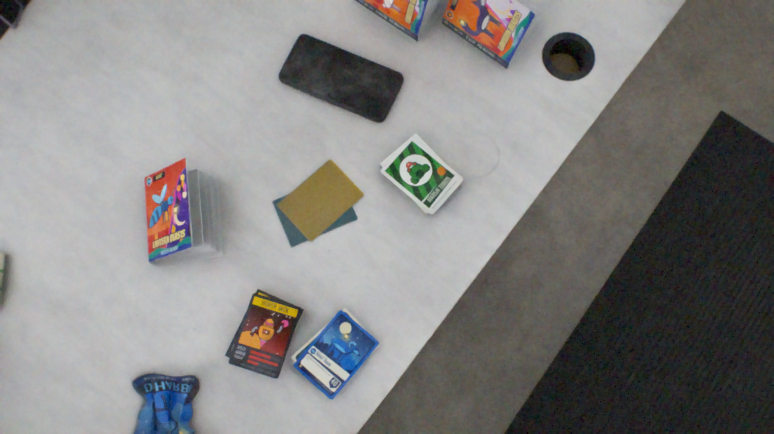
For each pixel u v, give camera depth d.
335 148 0.887
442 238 0.859
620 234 1.778
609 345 1.706
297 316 0.816
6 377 0.819
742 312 1.725
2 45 0.924
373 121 0.896
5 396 0.814
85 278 0.848
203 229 0.830
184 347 0.827
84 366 0.822
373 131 0.893
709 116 1.856
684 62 1.895
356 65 0.904
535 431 1.659
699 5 1.937
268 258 0.853
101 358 0.824
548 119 0.896
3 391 0.815
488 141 0.889
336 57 0.907
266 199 0.871
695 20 1.926
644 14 0.933
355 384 0.816
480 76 0.911
